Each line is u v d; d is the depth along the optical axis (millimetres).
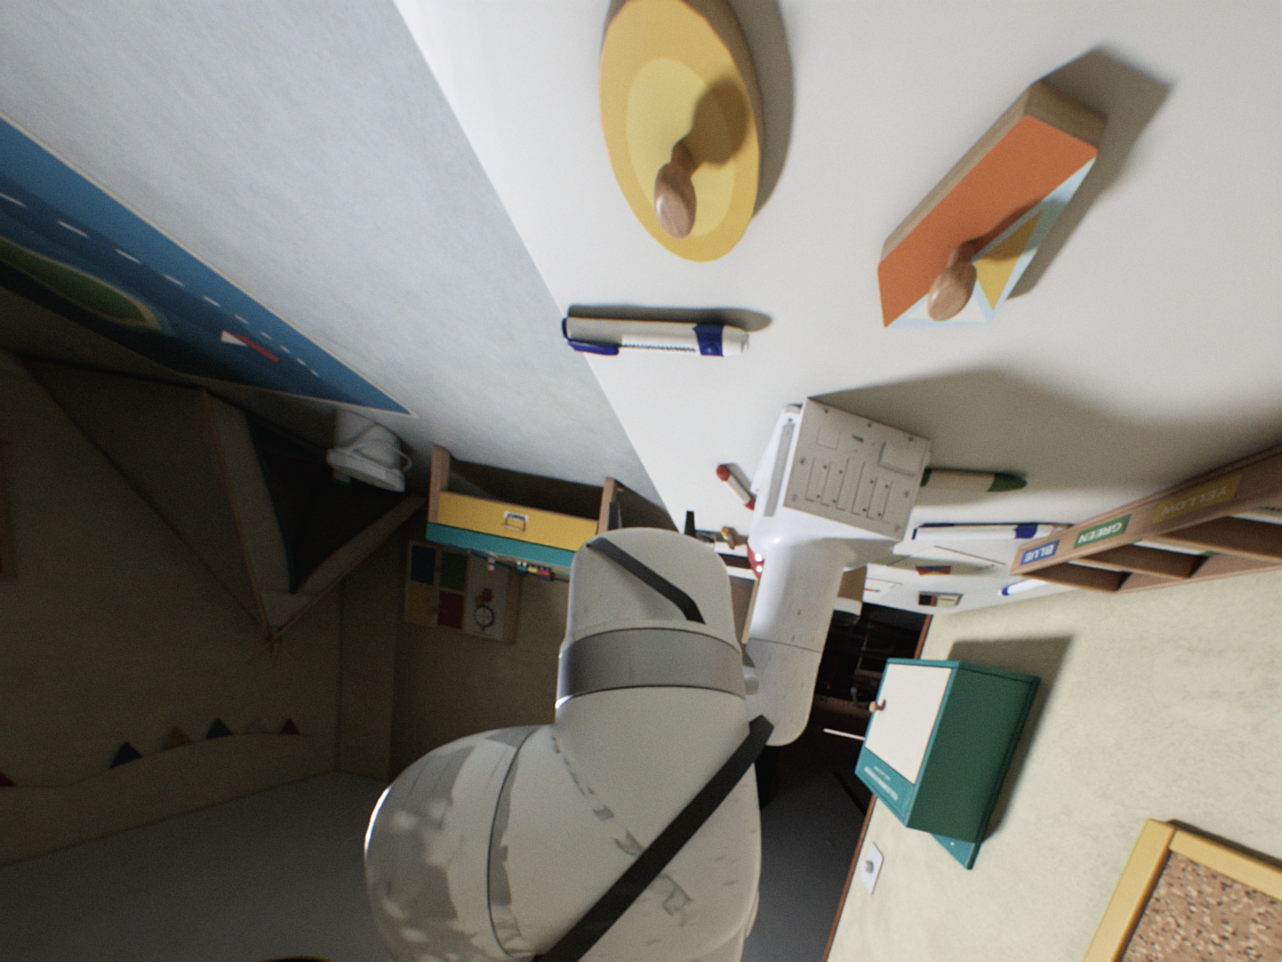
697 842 87
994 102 99
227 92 502
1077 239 123
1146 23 83
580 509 2090
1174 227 115
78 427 1749
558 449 1383
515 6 100
